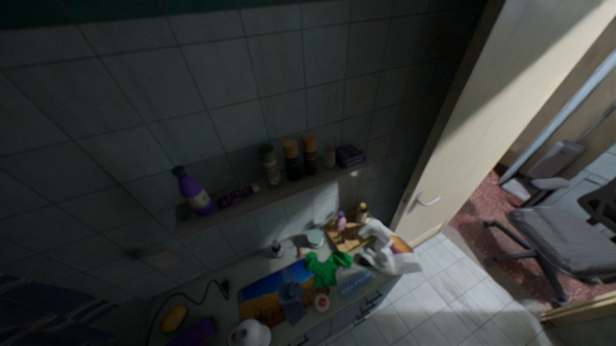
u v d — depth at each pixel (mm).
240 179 726
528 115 1061
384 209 1469
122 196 580
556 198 1952
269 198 672
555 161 1985
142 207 629
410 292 1627
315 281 929
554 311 1385
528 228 1505
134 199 601
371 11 558
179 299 910
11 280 560
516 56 649
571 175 2057
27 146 426
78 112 428
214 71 487
